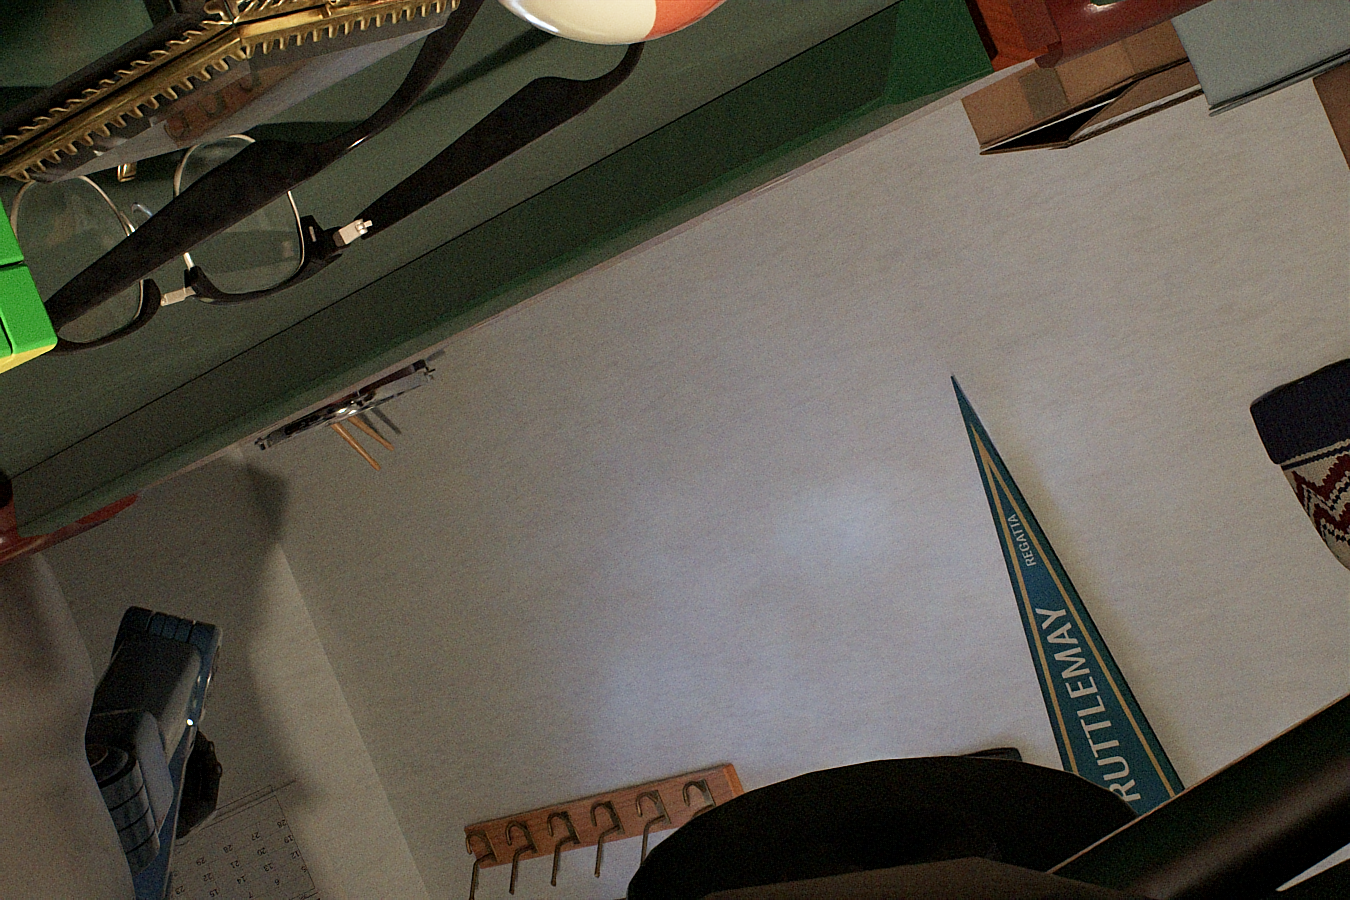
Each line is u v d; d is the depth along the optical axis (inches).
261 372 75.02
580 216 63.54
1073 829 3.61
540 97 35.98
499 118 36.28
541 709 183.64
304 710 198.65
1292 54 100.57
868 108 55.61
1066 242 139.88
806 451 158.07
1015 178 140.95
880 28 55.90
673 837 3.72
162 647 140.03
